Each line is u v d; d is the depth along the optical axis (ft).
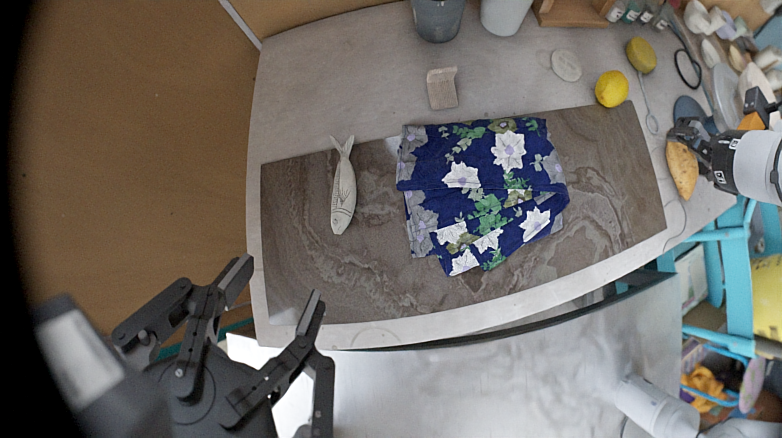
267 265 0.932
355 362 1.371
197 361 0.227
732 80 0.812
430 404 1.300
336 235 0.976
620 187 1.030
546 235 0.932
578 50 1.241
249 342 1.356
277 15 1.174
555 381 1.322
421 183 0.942
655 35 1.324
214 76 1.134
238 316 2.367
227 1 0.946
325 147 1.083
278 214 0.992
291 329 0.871
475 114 1.126
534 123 0.975
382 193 1.024
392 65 1.193
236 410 0.208
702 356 2.665
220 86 1.207
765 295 0.850
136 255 0.927
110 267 0.726
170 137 0.996
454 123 1.073
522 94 1.156
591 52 1.242
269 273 0.923
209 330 0.291
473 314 0.908
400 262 0.953
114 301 0.761
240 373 0.270
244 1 1.001
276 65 1.208
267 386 0.270
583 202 1.013
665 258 2.019
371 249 0.965
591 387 1.287
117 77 0.572
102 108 0.539
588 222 0.990
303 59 1.213
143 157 0.852
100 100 0.518
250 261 0.473
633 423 1.150
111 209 0.702
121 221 0.781
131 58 0.610
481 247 0.910
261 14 1.123
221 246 1.797
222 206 1.648
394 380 1.345
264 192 1.017
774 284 0.794
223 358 0.271
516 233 0.919
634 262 0.942
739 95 0.702
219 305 0.358
